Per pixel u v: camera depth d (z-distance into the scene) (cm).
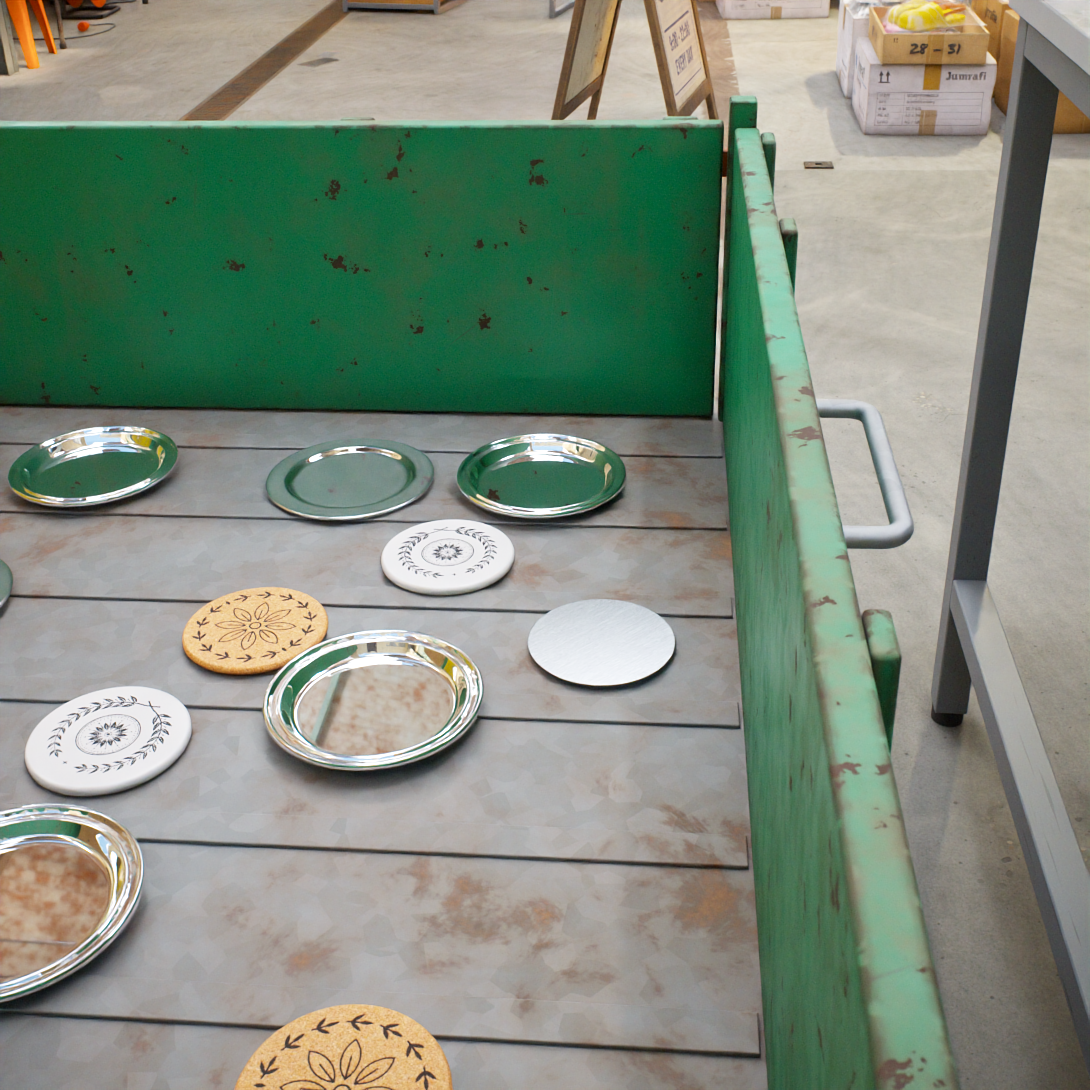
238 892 74.3
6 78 525.9
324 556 104.8
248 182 117.5
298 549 105.8
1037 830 124.2
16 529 109.6
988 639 150.4
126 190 118.8
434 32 587.7
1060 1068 127.2
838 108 452.2
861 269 316.8
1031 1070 127.1
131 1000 67.7
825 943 42.3
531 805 79.8
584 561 103.2
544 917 72.2
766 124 436.1
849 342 279.2
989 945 140.2
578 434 122.1
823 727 44.1
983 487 155.4
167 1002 67.5
